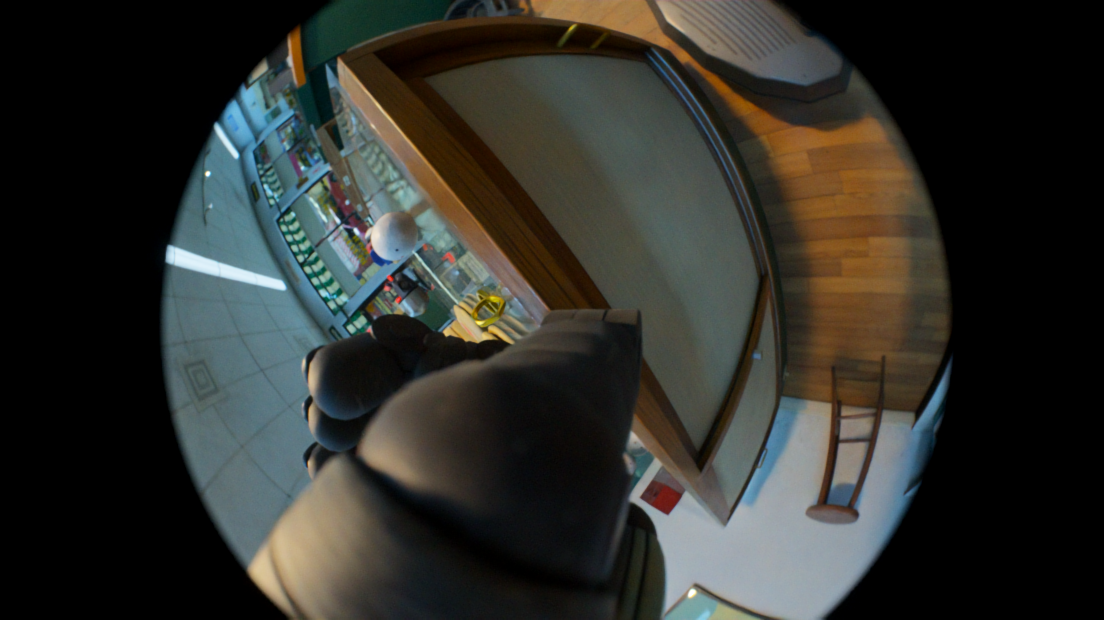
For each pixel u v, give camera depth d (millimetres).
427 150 111
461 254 2016
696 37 196
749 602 311
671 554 864
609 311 53
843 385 649
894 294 236
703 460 346
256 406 999
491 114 162
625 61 264
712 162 400
